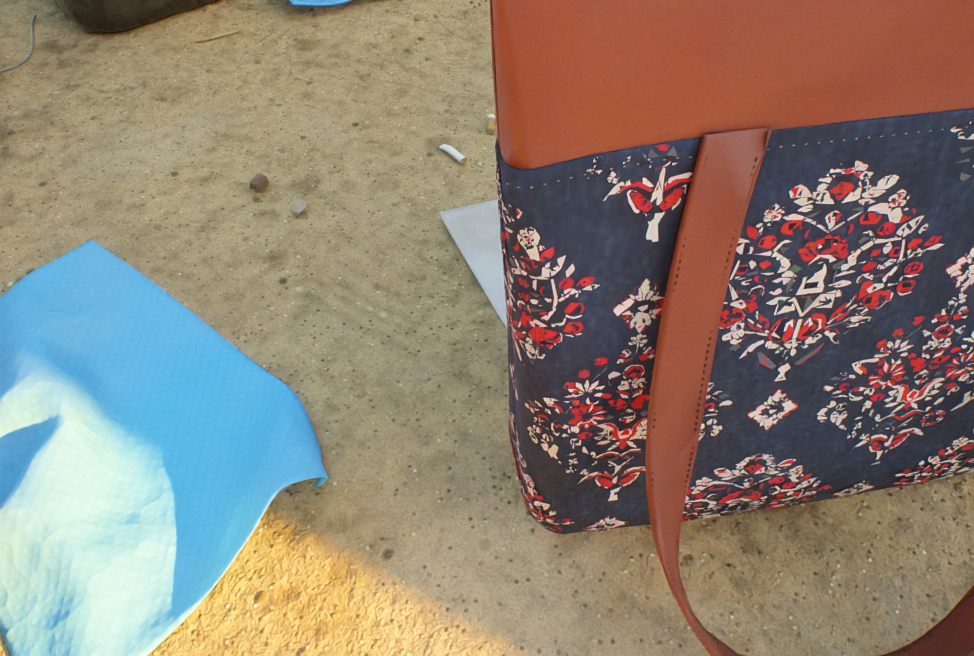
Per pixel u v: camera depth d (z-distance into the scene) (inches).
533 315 13.97
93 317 24.76
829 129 12.24
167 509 20.51
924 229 13.84
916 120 12.40
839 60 11.31
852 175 12.87
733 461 17.53
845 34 11.05
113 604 18.40
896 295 14.82
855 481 19.08
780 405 16.39
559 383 14.98
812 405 16.59
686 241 12.87
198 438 21.98
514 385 17.05
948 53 11.77
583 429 15.99
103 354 24.03
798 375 15.88
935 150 12.83
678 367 14.11
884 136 12.50
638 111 11.49
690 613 15.83
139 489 20.91
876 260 14.17
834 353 15.63
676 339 13.81
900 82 11.95
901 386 16.57
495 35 10.74
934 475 19.84
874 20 10.99
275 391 22.81
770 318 14.69
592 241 12.93
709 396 15.80
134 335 24.68
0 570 18.83
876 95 12.03
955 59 11.86
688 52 10.92
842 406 16.73
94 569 18.58
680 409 14.54
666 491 15.23
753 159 12.22
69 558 18.61
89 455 20.62
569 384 14.98
